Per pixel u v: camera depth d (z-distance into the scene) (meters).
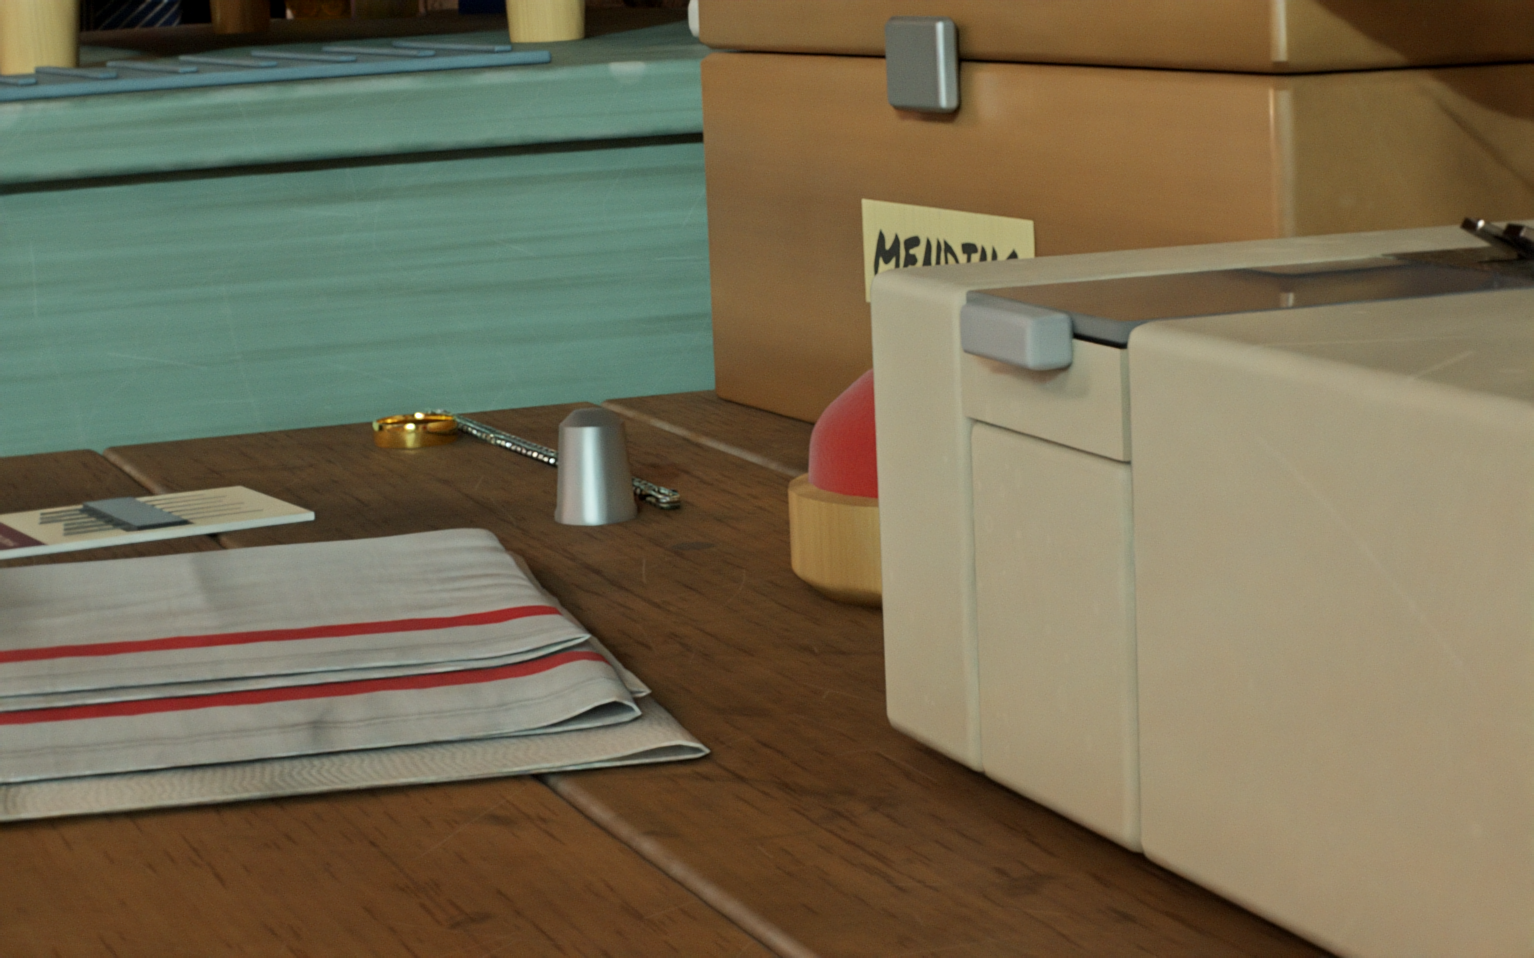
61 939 0.458
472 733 0.551
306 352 1.008
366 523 0.782
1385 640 0.391
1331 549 0.401
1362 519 0.393
